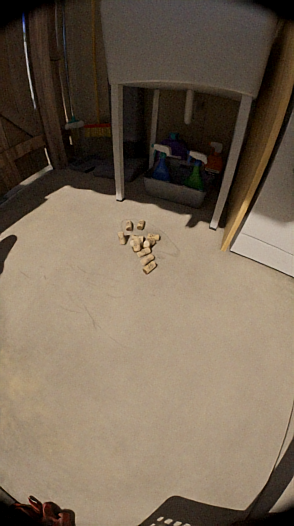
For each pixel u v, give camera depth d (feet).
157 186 2.558
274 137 0.902
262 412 0.963
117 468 0.707
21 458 0.582
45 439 0.775
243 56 0.610
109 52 0.872
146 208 2.567
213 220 2.210
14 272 1.770
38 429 0.820
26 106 2.098
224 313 1.583
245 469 0.630
